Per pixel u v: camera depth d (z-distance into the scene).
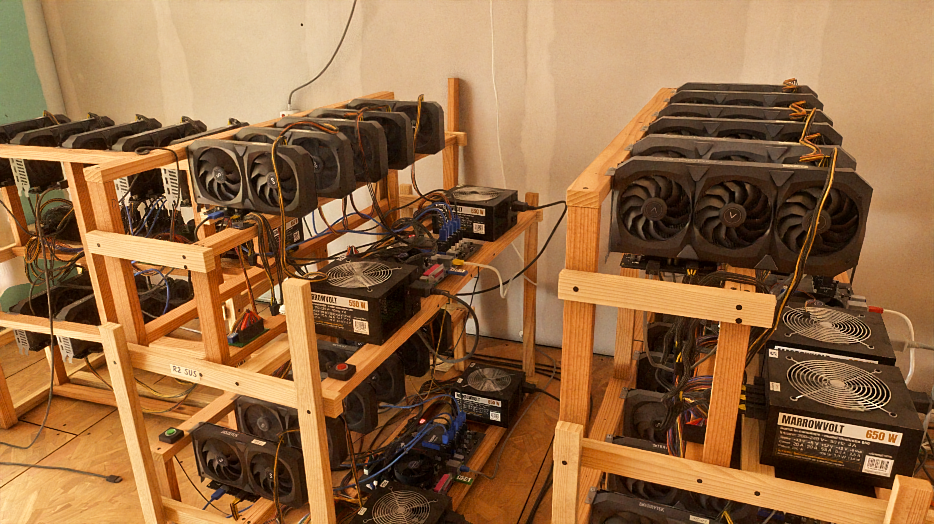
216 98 2.368
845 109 1.716
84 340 1.771
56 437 1.841
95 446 1.801
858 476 0.814
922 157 1.694
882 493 0.800
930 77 1.631
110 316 1.609
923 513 0.732
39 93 2.525
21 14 2.428
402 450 1.656
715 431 0.831
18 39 2.428
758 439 0.899
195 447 1.294
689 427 0.910
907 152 1.702
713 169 0.801
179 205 1.452
